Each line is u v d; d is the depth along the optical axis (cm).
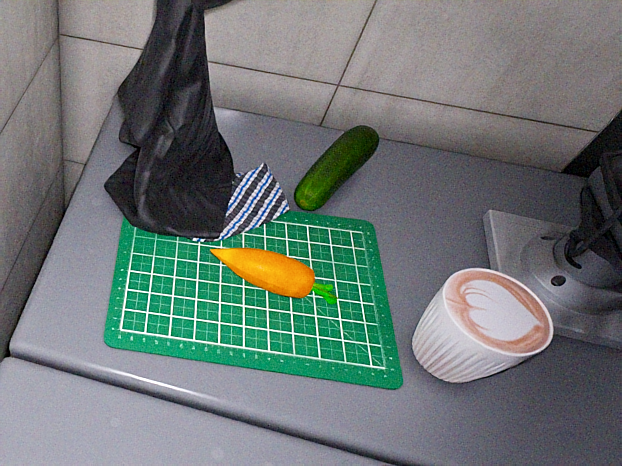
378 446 50.9
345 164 66.9
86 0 75.6
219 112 78.7
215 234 63.4
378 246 64.7
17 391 53.4
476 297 49.4
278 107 79.9
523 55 65.2
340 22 68.2
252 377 54.6
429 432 51.6
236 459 49.9
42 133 84.8
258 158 73.2
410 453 50.5
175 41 55.8
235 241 64.5
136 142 64.1
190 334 57.1
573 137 71.1
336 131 76.6
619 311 57.4
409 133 77.2
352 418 52.3
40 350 56.2
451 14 64.0
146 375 54.6
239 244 64.2
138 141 61.6
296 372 54.7
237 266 58.6
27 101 74.7
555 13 61.0
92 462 49.5
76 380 54.2
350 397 53.5
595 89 65.9
